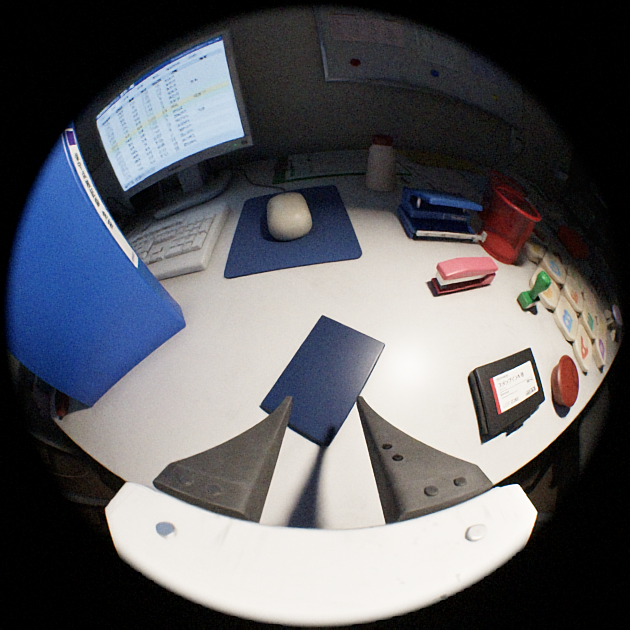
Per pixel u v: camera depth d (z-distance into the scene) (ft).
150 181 1.194
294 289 0.802
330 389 0.574
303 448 0.511
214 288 0.855
